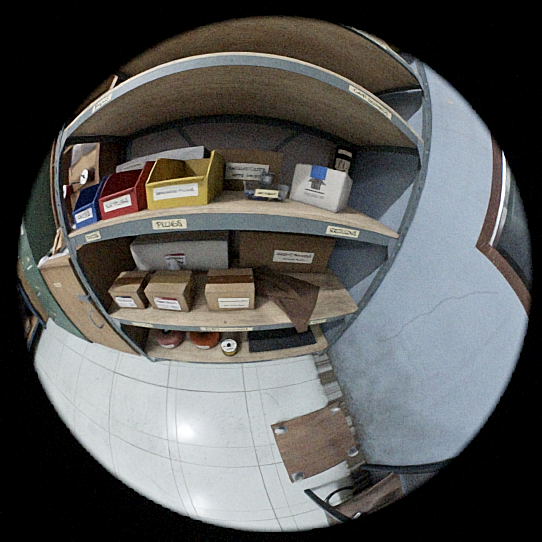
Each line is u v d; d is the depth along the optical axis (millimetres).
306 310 606
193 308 526
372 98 121
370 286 589
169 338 671
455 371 143
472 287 155
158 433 306
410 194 358
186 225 270
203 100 219
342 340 807
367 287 644
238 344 829
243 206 284
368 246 632
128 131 212
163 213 239
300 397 697
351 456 313
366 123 263
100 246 348
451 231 223
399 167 365
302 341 875
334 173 330
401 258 450
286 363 885
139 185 208
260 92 212
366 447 325
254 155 423
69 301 234
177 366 712
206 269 705
